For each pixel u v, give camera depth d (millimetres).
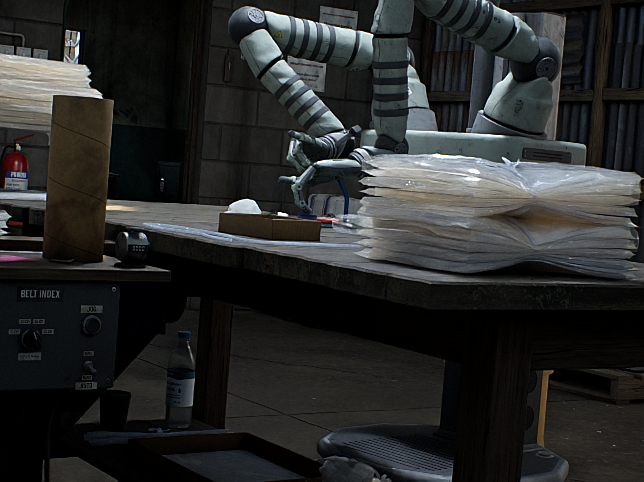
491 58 3198
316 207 7931
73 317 1851
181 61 11718
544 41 2945
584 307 1711
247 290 2309
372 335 1992
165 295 2222
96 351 1876
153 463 2840
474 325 1772
